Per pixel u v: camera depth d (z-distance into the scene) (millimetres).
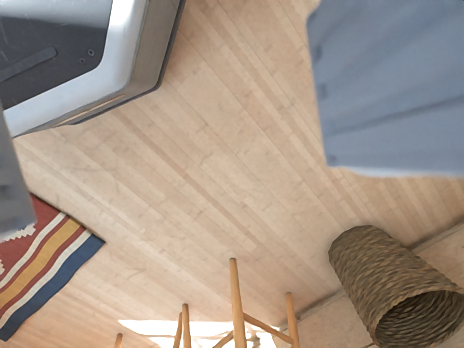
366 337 680
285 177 622
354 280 593
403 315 629
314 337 782
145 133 552
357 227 697
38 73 264
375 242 620
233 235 697
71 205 624
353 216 691
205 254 724
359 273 584
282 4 456
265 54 493
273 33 477
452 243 692
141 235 680
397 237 735
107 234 672
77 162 574
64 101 282
